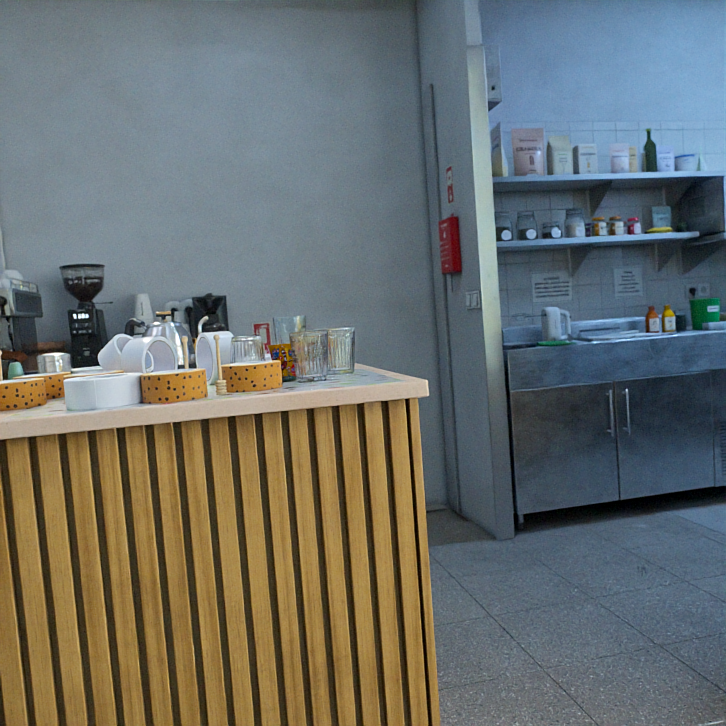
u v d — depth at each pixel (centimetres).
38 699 117.3
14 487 115.0
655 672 205.4
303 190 373.4
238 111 363.9
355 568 128.8
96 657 119.2
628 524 340.8
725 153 430.9
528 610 253.2
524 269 404.1
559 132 405.1
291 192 372.0
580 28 405.5
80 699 118.9
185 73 357.1
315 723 128.5
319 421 126.0
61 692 120.2
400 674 131.9
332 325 380.4
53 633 119.5
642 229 420.2
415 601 131.8
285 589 126.0
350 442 127.5
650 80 417.3
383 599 130.4
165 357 152.5
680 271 427.1
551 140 388.9
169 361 152.3
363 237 382.0
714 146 428.9
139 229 355.5
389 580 130.5
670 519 343.7
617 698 193.5
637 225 390.7
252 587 124.7
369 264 383.5
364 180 380.7
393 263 386.5
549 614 248.7
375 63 379.1
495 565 299.5
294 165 371.7
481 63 318.1
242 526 126.0
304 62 370.4
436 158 368.6
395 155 384.0
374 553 129.7
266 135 367.7
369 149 380.5
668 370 349.2
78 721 119.0
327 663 130.7
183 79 357.0
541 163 384.0
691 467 355.3
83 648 120.7
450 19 334.3
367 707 130.6
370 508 129.5
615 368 342.4
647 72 416.6
